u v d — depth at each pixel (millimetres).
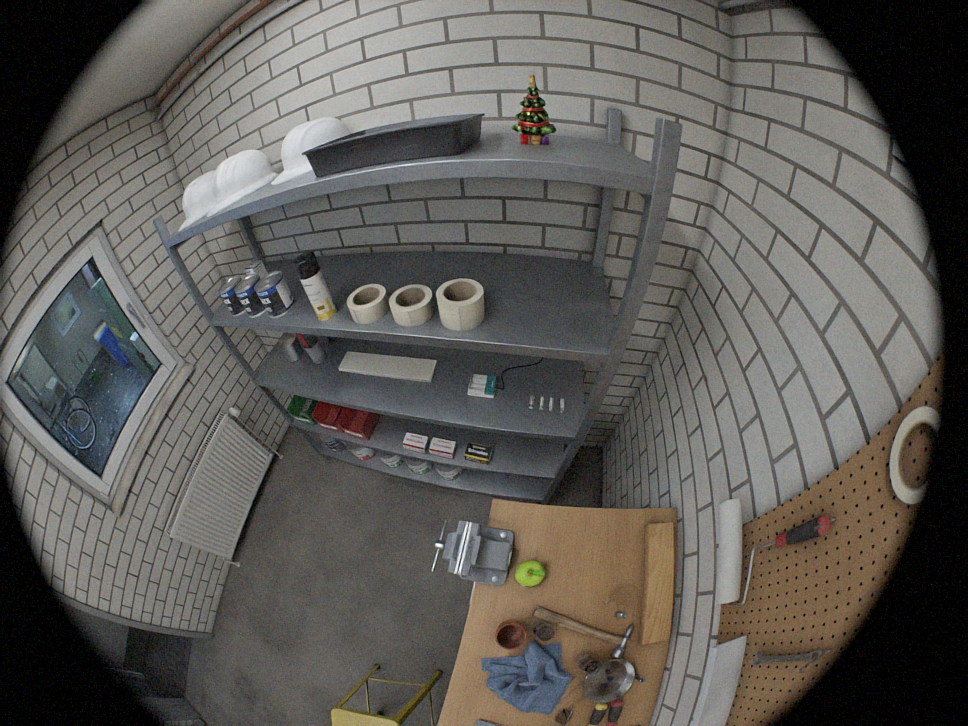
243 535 1439
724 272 610
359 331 760
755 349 475
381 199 894
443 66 541
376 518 1595
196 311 1182
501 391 1082
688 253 773
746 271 503
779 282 378
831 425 209
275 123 682
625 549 670
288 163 582
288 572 1308
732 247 556
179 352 1109
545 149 456
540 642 522
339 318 804
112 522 490
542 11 368
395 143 424
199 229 575
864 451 112
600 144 551
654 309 972
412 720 688
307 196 485
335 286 926
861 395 145
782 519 260
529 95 426
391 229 978
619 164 387
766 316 433
